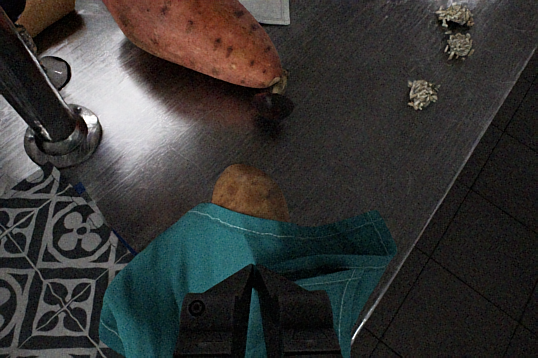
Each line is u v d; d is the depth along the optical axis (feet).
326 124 1.123
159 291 0.849
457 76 1.237
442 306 3.568
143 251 0.889
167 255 0.882
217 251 0.833
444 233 3.890
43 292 0.864
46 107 0.877
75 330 0.834
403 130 1.131
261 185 0.831
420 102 1.154
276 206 0.814
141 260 0.871
